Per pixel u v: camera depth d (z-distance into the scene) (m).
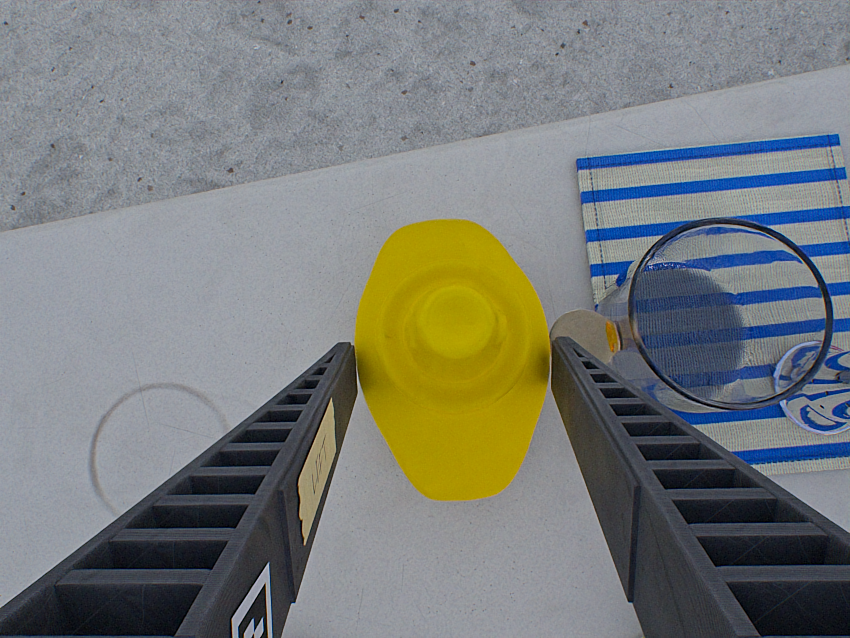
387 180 0.357
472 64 1.163
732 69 1.143
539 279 0.345
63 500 0.337
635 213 0.345
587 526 0.325
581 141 0.356
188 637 0.073
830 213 0.340
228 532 0.094
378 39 1.178
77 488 0.337
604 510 0.126
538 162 0.355
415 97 1.158
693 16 1.162
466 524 0.327
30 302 0.354
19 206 1.154
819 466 0.321
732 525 0.091
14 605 0.080
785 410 0.322
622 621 0.317
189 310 0.350
